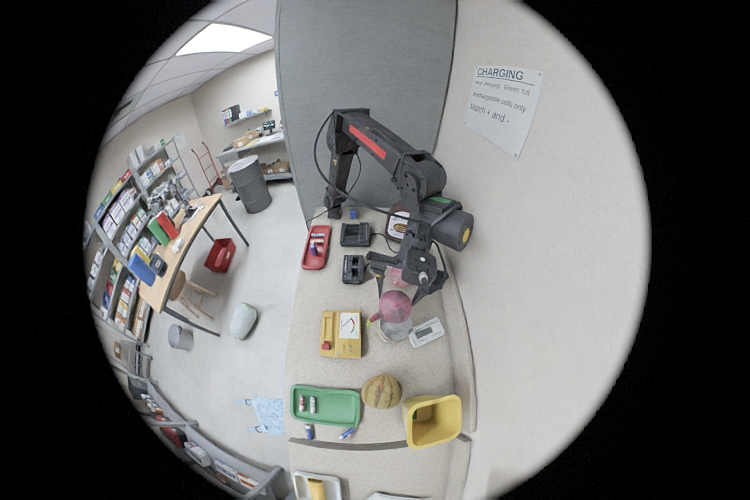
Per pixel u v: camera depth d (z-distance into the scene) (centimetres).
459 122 36.1
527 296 18.4
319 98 39.9
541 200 15.8
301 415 24.0
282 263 156.9
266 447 40.2
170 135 94.0
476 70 19.7
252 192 180.2
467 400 22.7
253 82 137.1
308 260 54.5
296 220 196.7
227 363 84.5
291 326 40.5
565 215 11.2
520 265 21.1
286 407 25.1
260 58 104.9
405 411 22.9
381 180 67.5
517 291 21.1
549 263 14.5
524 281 19.7
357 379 32.8
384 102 42.1
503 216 25.9
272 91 161.2
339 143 34.3
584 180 6.6
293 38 19.6
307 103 40.7
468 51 18.0
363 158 59.5
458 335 35.3
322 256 55.5
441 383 31.3
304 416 23.9
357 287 49.8
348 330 38.9
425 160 24.0
